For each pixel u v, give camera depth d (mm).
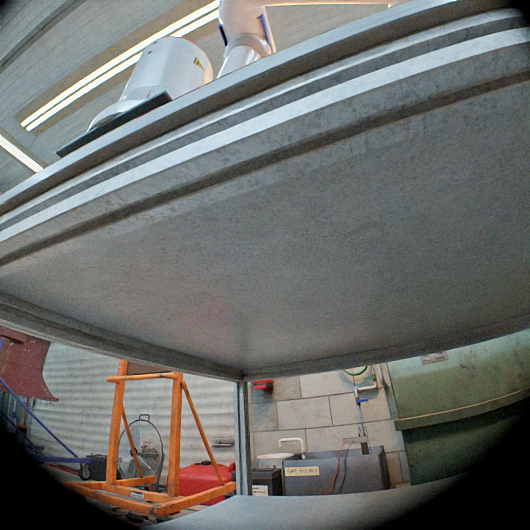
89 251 354
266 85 194
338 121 166
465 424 937
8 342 1824
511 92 151
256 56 649
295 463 1505
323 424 1909
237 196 286
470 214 339
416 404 1048
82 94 2455
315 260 409
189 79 344
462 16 156
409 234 367
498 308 745
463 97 159
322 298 538
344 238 365
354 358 1050
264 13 655
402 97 155
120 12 2253
